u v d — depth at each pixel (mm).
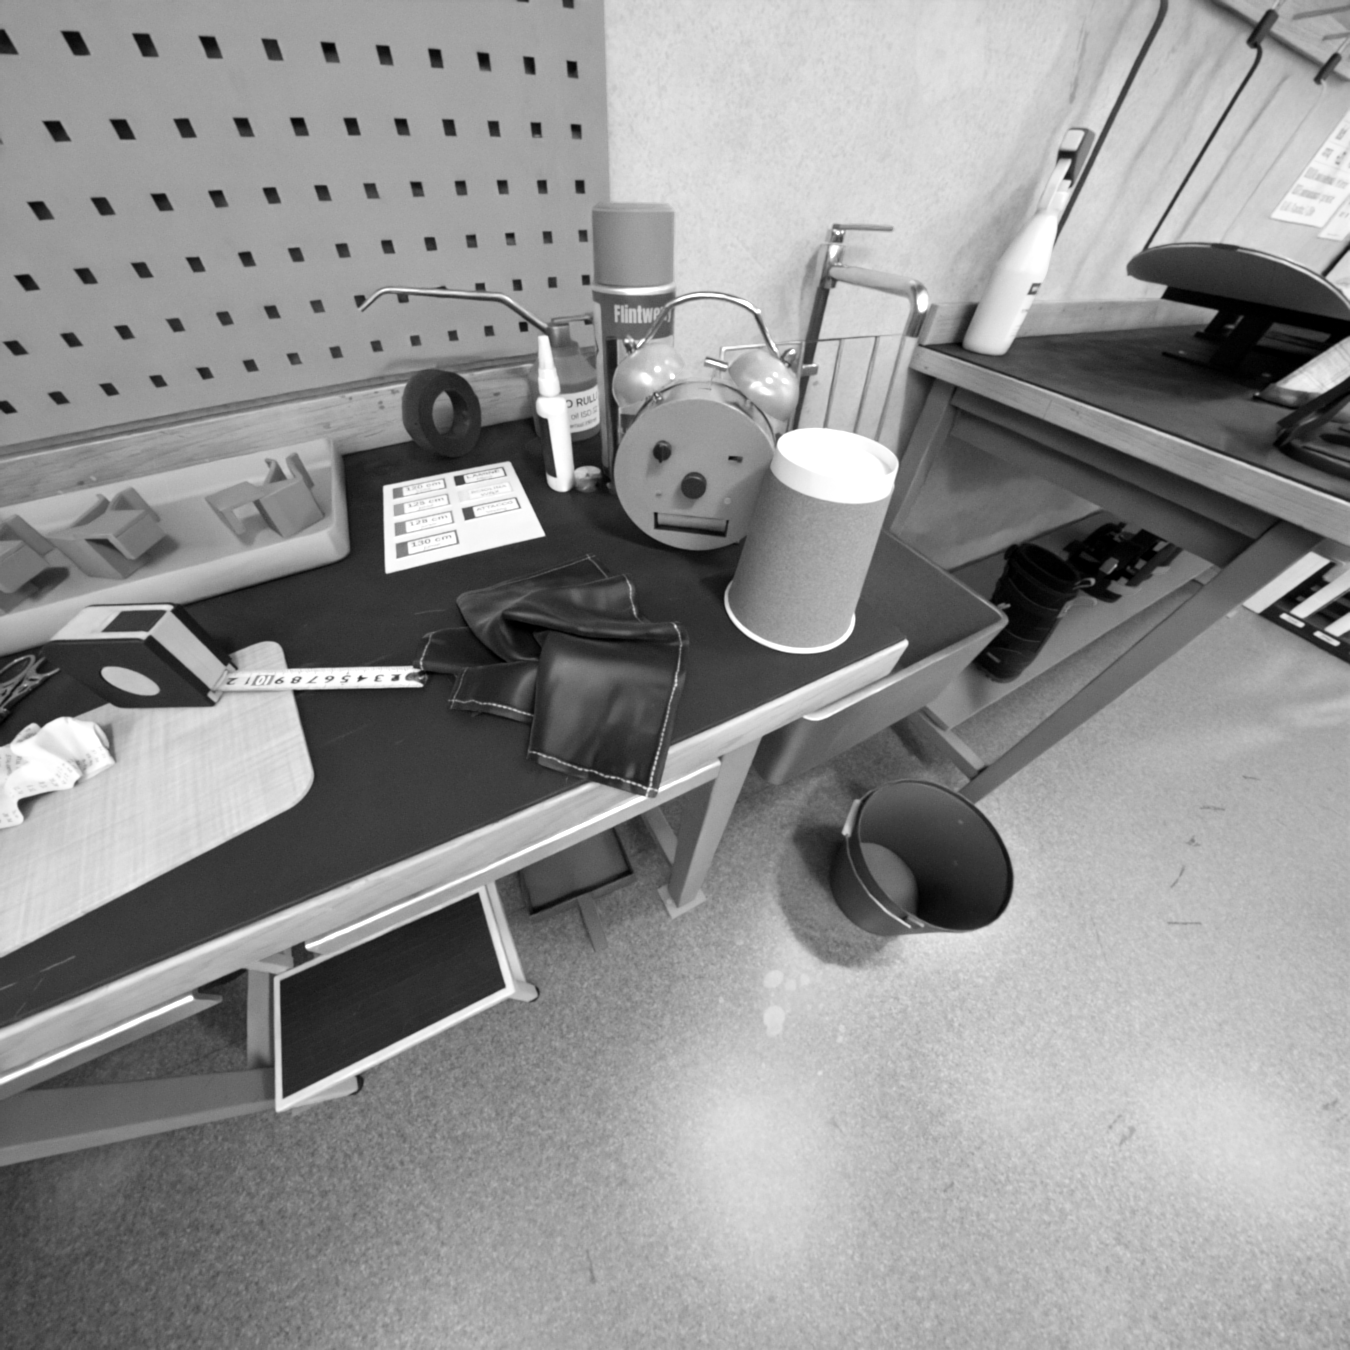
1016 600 989
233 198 310
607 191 412
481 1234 619
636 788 225
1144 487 579
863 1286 589
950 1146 689
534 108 349
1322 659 1469
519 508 389
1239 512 506
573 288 459
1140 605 1334
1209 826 1058
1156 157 675
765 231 512
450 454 449
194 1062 736
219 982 798
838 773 1160
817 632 273
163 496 395
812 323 591
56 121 258
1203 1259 594
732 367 255
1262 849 1017
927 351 724
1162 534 605
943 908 859
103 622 208
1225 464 472
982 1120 710
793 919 931
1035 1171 666
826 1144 694
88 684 220
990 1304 574
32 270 287
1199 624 571
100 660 207
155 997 179
